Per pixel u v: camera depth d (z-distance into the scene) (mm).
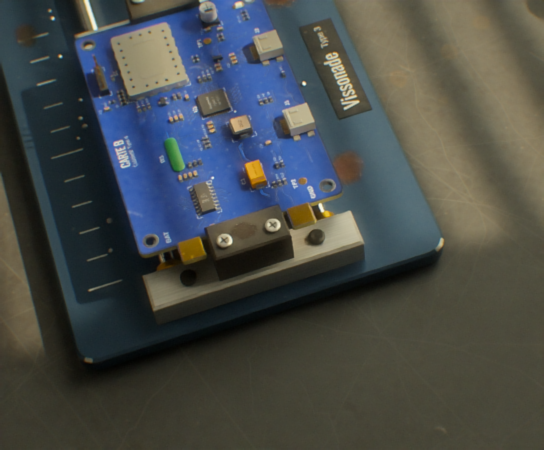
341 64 421
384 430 361
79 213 398
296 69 422
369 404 365
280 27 432
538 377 366
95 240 392
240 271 370
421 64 429
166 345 375
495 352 371
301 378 371
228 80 399
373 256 382
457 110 418
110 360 372
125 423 368
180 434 365
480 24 436
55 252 391
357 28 440
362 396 367
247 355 376
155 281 372
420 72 427
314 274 380
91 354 372
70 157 410
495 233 392
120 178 382
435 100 421
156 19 415
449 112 418
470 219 395
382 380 369
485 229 393
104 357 371
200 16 412
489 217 395
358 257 380
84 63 407
